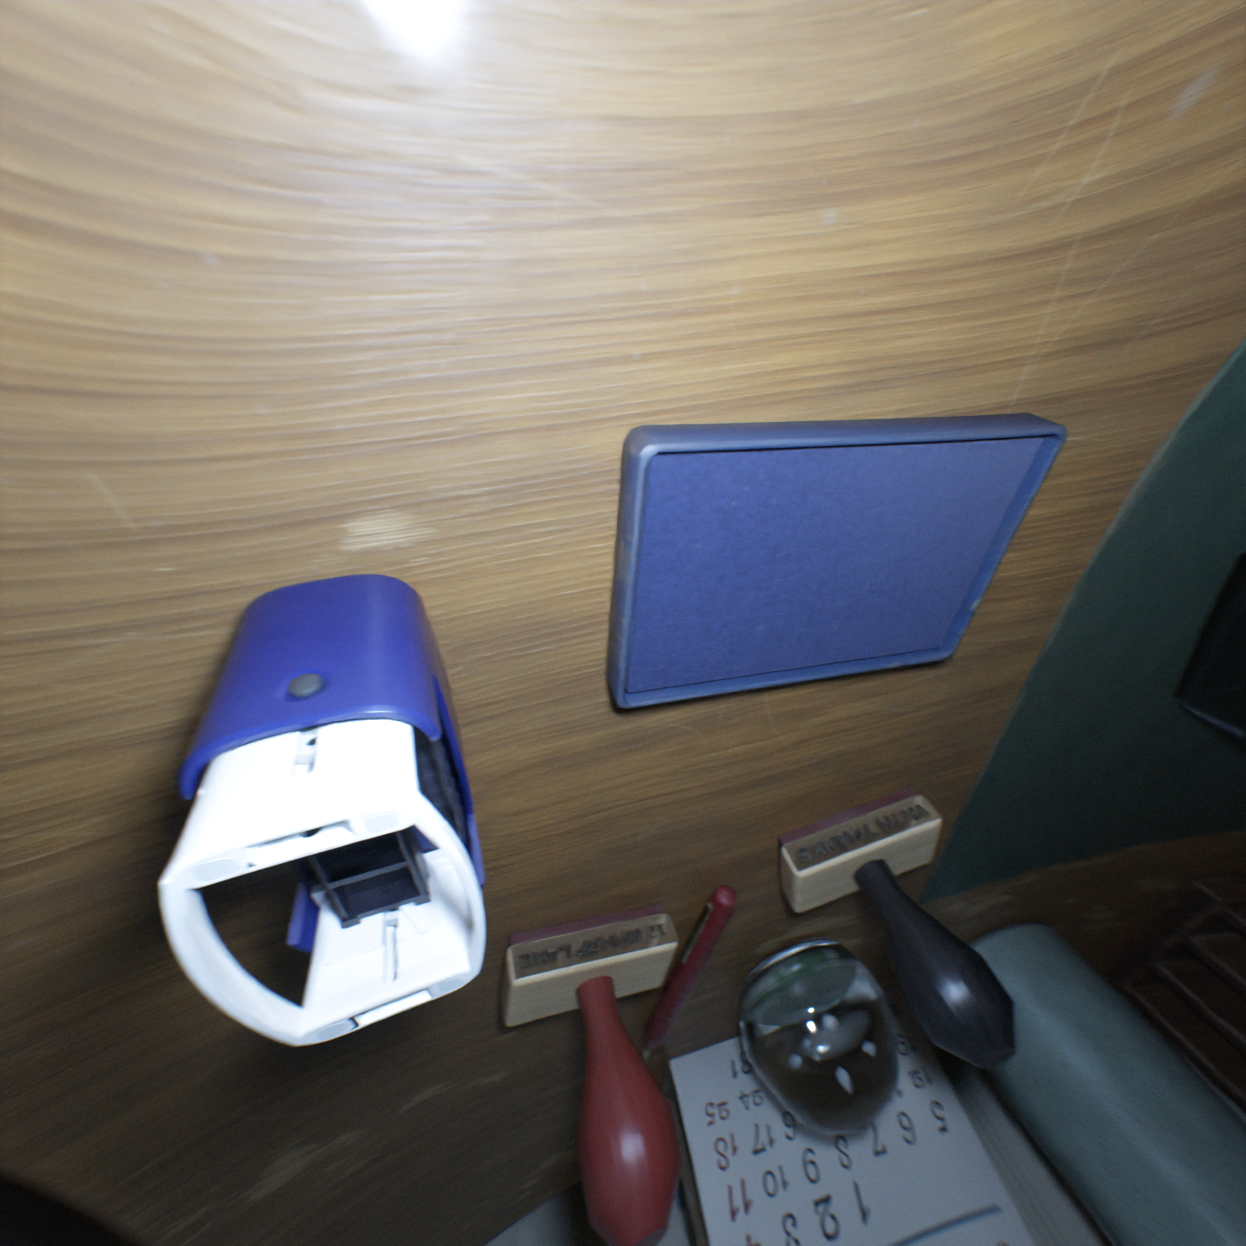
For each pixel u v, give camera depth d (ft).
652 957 0.772
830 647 0.576
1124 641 0.772
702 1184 1.079
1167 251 0.480
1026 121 0.399
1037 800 0.973
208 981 0.307
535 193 0.336
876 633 0.584
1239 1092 1.447
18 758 0.441
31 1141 0.663
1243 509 0.676
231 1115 0.766
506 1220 1.289
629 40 0.319
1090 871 1.221
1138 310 0.500
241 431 0.359
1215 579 0.740
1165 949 1.441
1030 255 0.446
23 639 0.397
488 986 0.808
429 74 0.305
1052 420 0.538
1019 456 0.508
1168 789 1.067
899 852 0.810
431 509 0.417
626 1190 0.611
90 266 0.314
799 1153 1.123
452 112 0.312
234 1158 0.814
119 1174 0.741
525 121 0.321
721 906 0.815
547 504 0.440
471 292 0.352
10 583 0.379
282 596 0.384
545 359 0.384
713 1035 1.159
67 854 0.495
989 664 0.727
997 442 0.492
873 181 0.386
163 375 0.338
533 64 0.313
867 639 0.586
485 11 0.302
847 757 0.754
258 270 0.323
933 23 0.359
